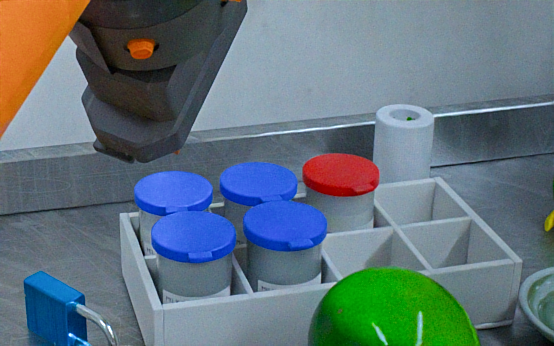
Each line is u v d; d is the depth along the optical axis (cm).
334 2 89.4
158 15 44.0
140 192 69.2
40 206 84.0
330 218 70.2
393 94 93.7
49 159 82.5
